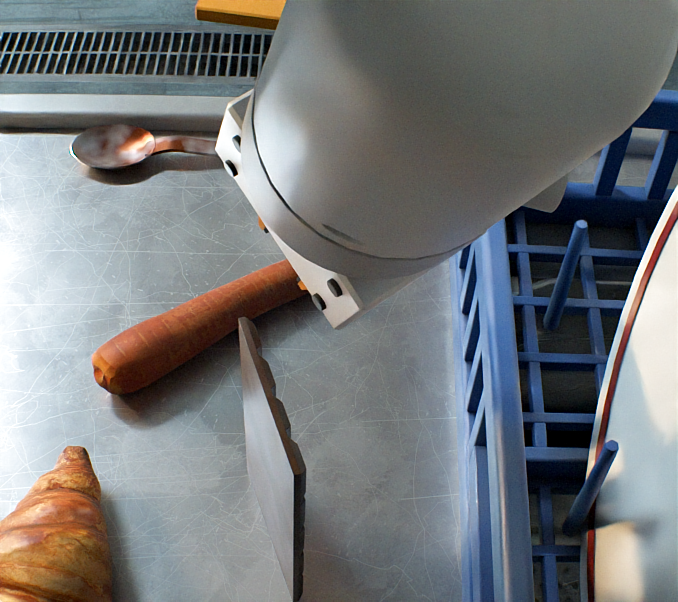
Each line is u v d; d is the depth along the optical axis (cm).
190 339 52.9
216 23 205.4
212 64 207.9
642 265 47.3
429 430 52.8
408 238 26.0
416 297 57.6
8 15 206.0
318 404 53.4
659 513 43.6
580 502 45.7
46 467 50.6
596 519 46.9
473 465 47.0
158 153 62.1
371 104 19.7
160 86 194.0
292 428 52.5
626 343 47.7
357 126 20.9
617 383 47.8
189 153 63.3
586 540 47.0
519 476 40.1
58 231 59.3
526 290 56.7
